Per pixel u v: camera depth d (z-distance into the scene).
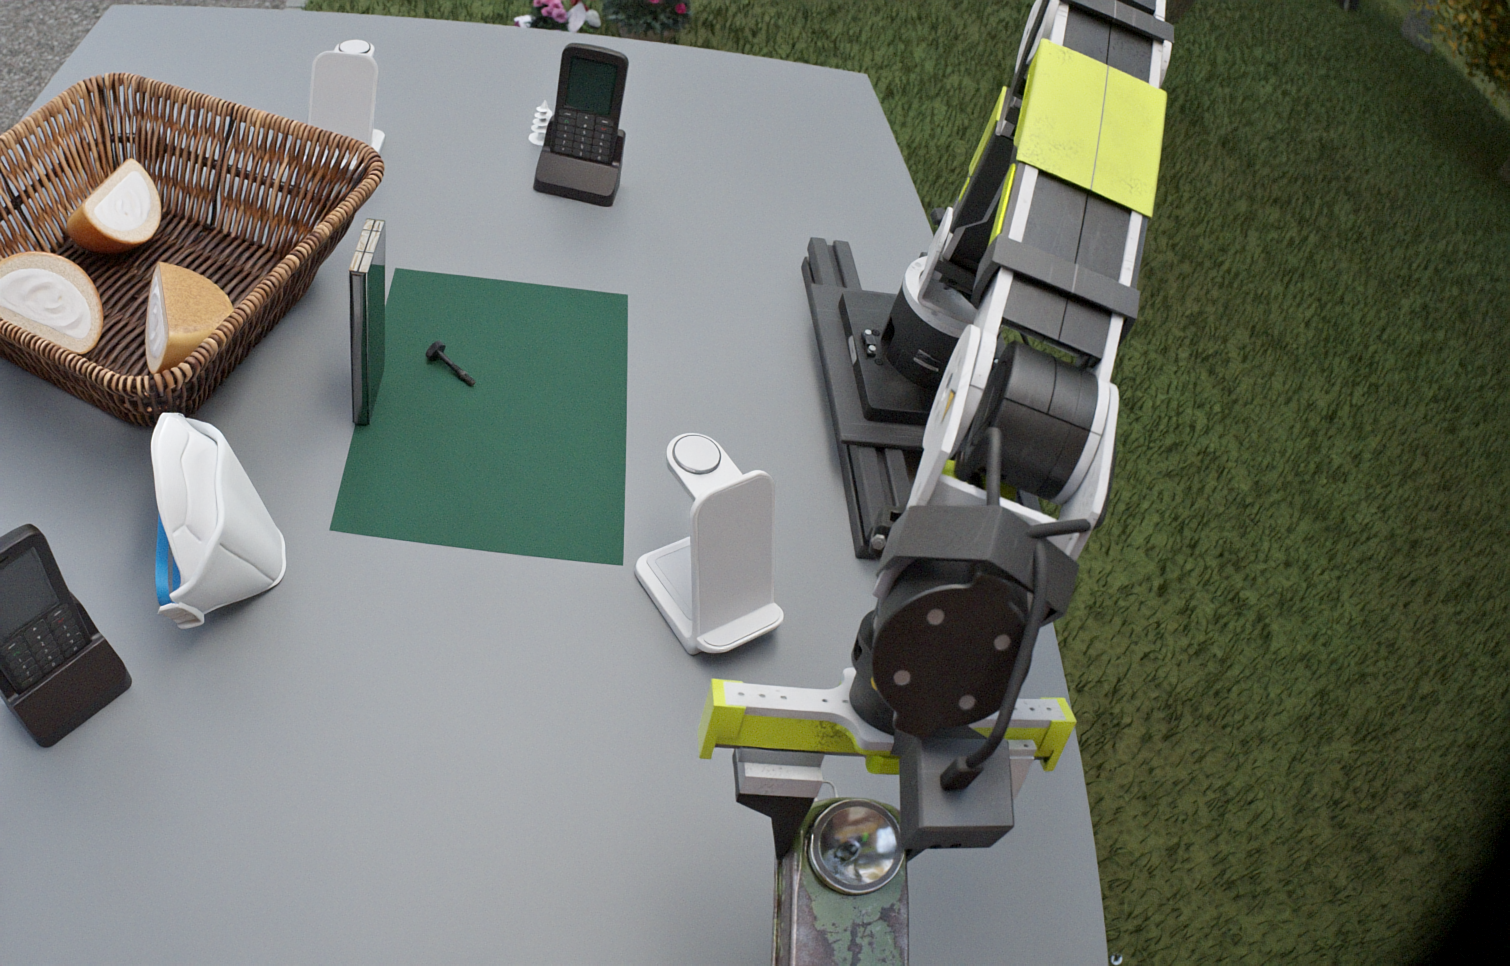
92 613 0.687
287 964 0.521
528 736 0.646
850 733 0.431
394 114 1.166
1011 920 0.538
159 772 0.606
